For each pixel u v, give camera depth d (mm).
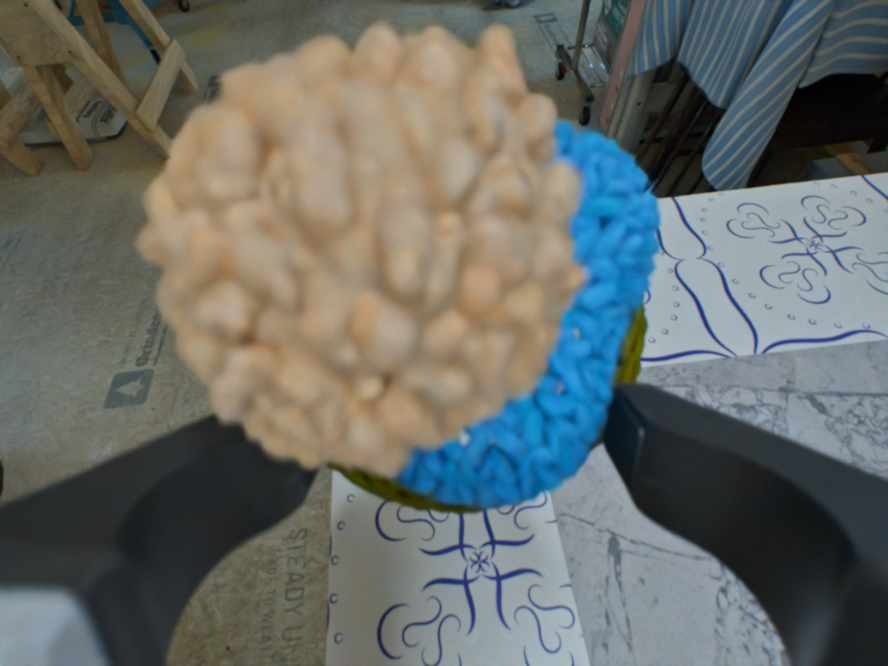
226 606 971
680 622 250
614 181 97
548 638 250
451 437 95
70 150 1853
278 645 926
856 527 58
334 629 259
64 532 58
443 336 53
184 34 2657
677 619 251
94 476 71
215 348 59
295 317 57
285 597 974
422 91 57
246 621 954
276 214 53
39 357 1380
